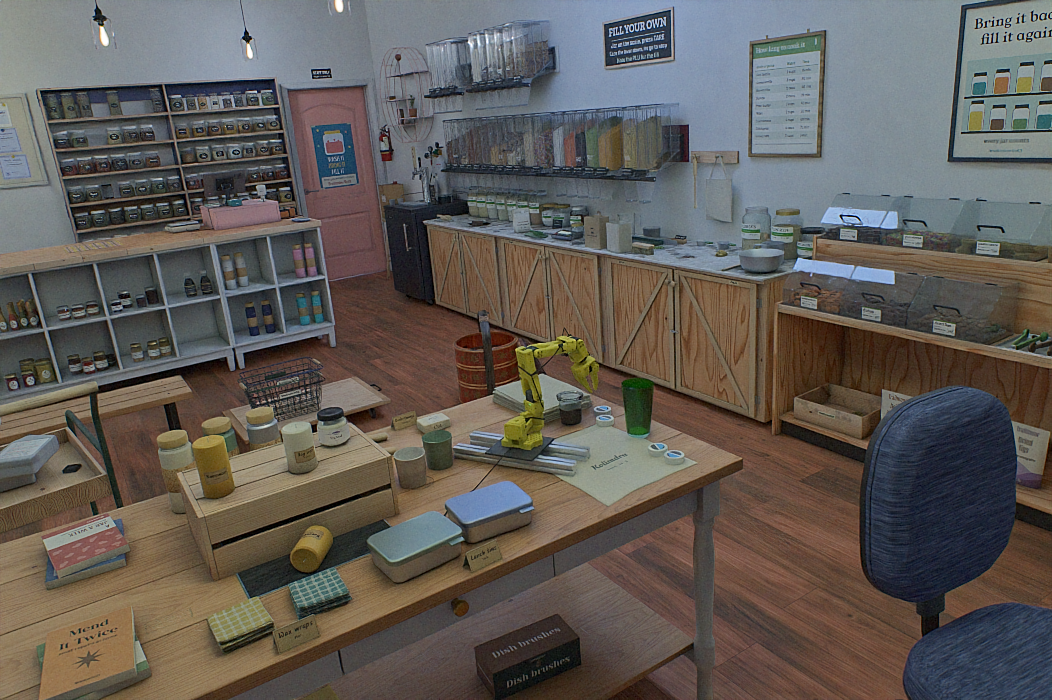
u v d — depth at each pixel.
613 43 4.866
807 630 2.404
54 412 3.624
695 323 4.082
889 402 3.331
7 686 1.299
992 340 2.855
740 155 4.229
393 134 8.021
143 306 5.144
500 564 1.530
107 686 1.251
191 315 5.620
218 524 1.530
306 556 1.541
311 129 7.956
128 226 7.125
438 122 7.117
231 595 1.501
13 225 6.637
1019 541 2.763
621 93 4.924
